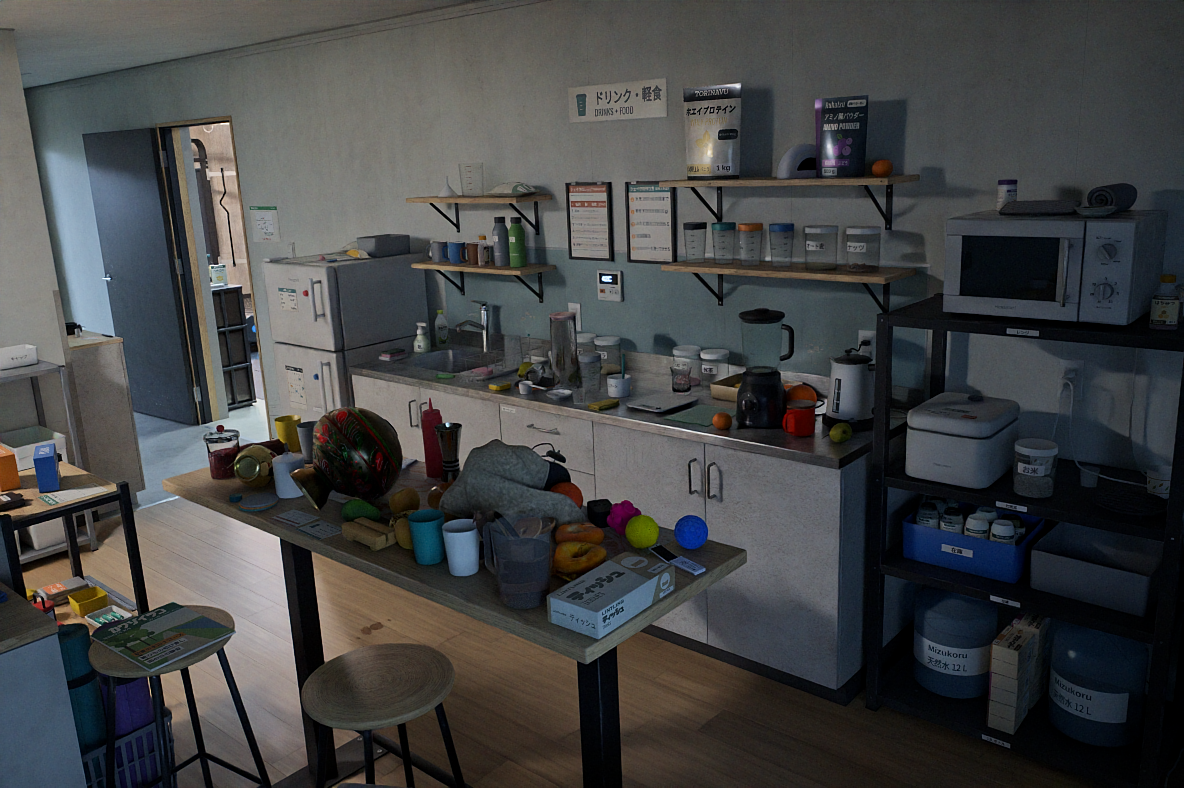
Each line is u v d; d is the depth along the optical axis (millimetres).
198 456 6002
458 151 4451
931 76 2988
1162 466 2607
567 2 3857
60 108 7166
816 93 3247
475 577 1886
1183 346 2264
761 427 3110
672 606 1776
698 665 3342
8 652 2047
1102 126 2710
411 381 4061
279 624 3773
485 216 4423
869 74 3115
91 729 2485
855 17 3106
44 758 2131
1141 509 2477
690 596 1819
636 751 2882
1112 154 2708
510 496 2085
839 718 3001
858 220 3243
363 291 4433
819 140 3133
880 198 3177
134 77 6325
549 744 2935
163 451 6140
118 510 5113
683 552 1959
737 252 3580
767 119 3386
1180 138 2595
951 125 2979
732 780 2732
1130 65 2635
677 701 3131
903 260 3169
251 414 6951
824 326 3408
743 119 3448
